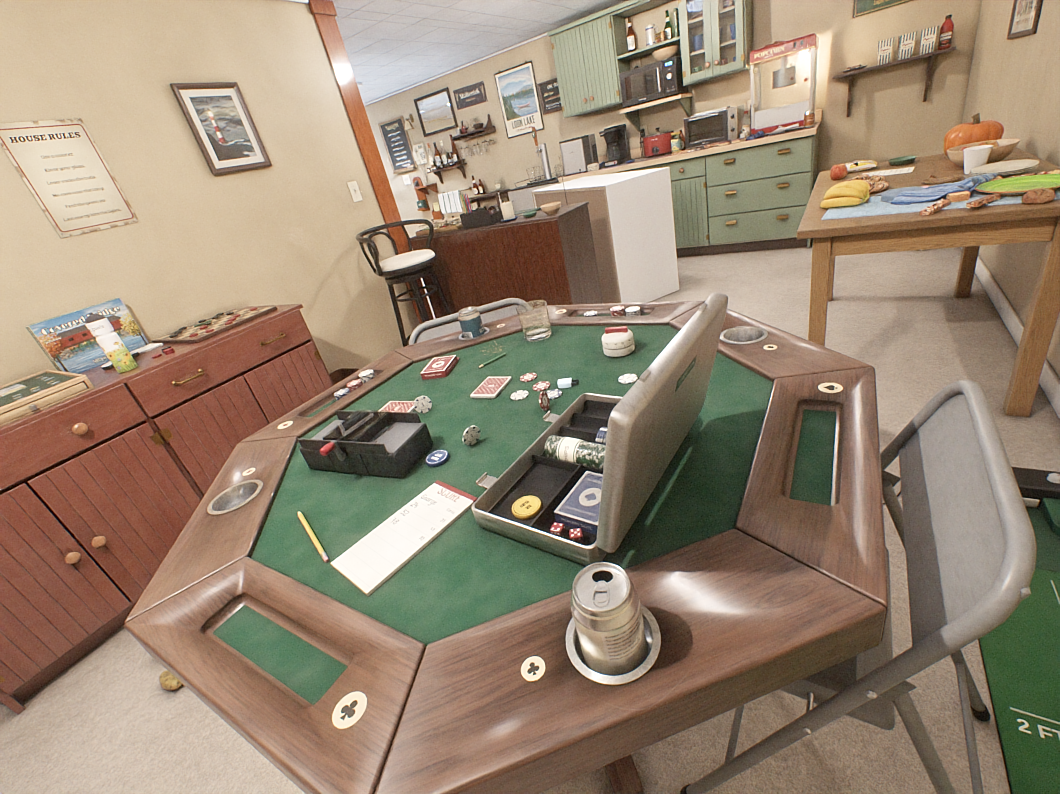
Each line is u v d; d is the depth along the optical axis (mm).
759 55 3603
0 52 1686
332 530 746
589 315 1357
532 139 5284
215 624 626
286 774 461
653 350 1078
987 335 2219
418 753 421
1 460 1410
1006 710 967
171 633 612
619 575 456
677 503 638
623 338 1063
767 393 825
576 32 4261
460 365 1250
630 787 945
